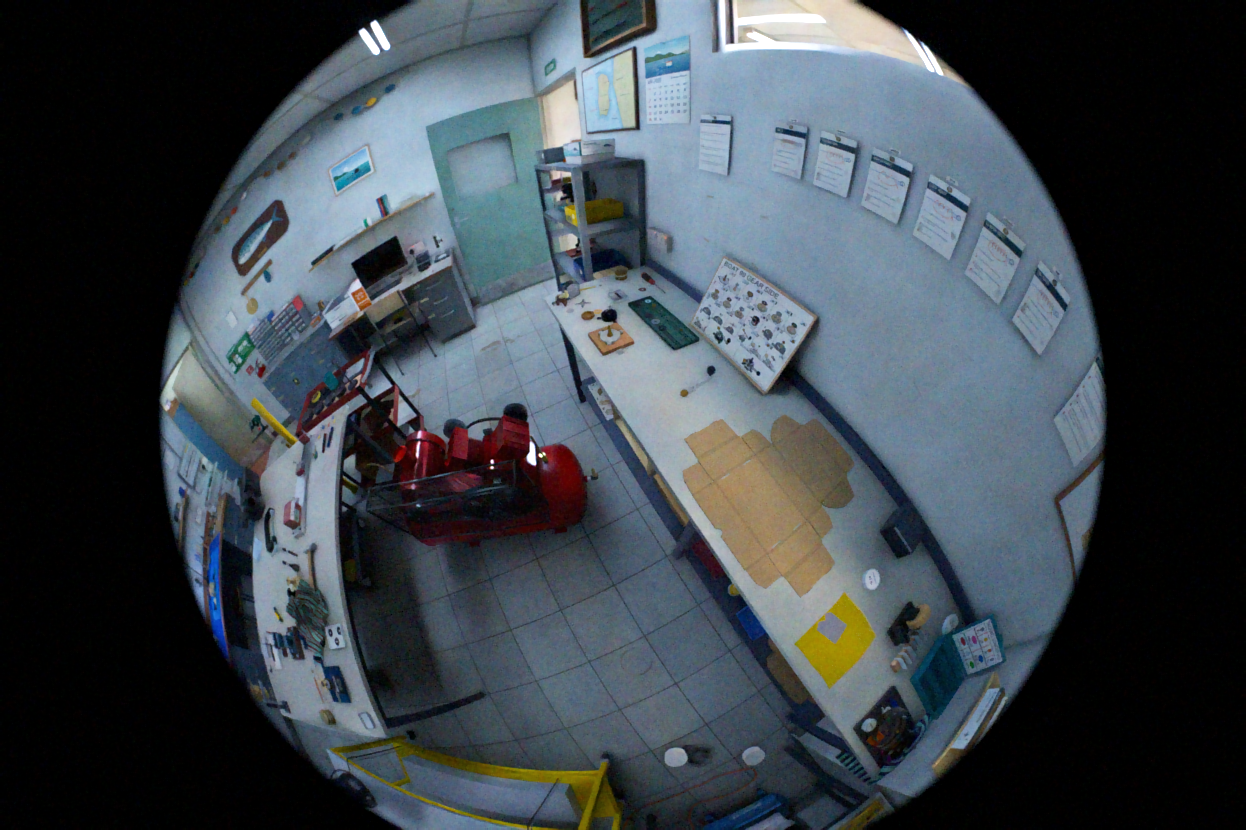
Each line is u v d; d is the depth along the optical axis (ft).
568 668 3.451
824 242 1.982
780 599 1.885
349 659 1.283
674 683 3.275
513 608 4.022
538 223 8.152
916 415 1.809
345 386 3.521
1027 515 0.658
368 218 4.649
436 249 7.143
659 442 2.797
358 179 3.752
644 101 2.518
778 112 1.421
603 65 2.352
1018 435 0.794
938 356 1.430
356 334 7.143
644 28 1.296
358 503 4.989
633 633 3.817
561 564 4.508
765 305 2.882
